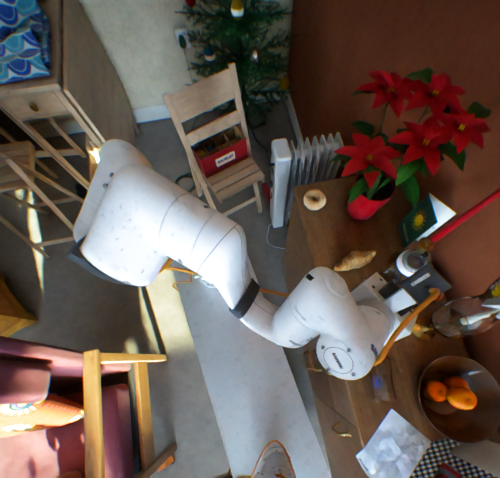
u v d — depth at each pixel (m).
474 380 0.598
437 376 0.629
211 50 1.074
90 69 1.218
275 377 0.788
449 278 0.687
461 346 0.663
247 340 0.817
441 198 0.661
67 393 1.089
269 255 1.601
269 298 1.531
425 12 0.599
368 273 0.715
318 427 1.353
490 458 0.521
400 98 0.480
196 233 0.223
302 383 1.409
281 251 1.607
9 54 0.937
